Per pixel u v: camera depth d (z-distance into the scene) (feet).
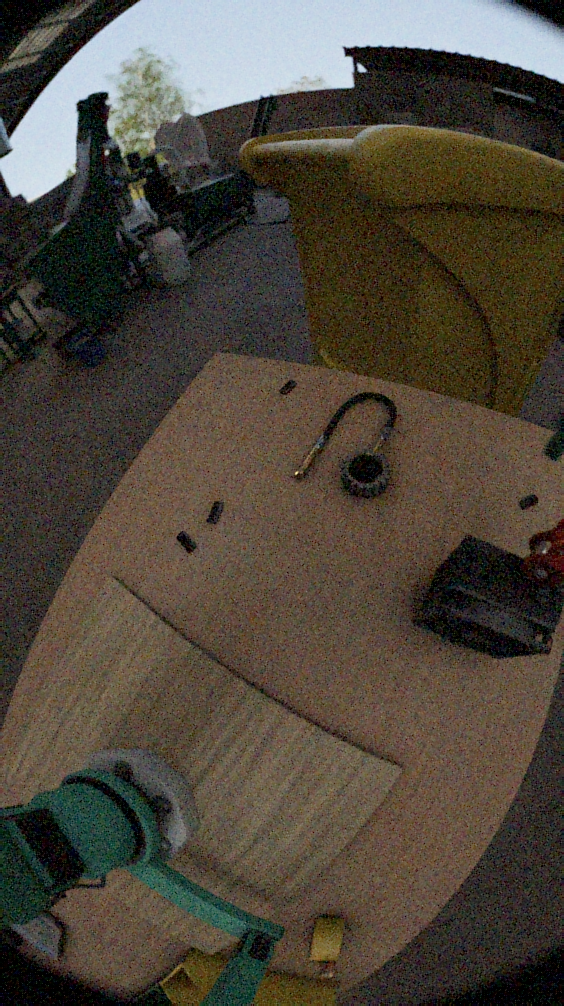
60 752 1.030
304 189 2.441
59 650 1.352
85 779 0.728
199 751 1.042
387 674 1.153
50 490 5.678
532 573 0.752
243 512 1.609
